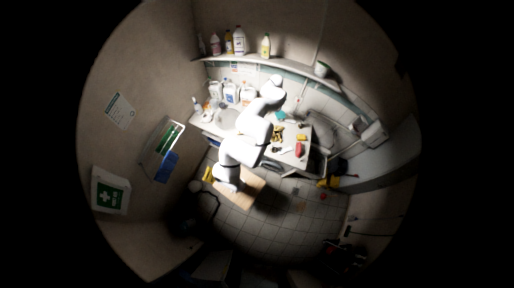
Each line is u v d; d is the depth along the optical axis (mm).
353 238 478
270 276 646
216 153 1871
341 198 1306
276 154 924
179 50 566
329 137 1099
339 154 1230
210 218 1313
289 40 481
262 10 309
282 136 1011
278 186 1573
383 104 292
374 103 384
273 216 1334
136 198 512
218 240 1115
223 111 1128
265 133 329
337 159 1168
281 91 451
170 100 791
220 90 1149
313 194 1449
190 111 1139
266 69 801
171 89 743
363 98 458
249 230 1229
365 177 663
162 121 779
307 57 536
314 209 1312
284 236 1135
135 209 457
